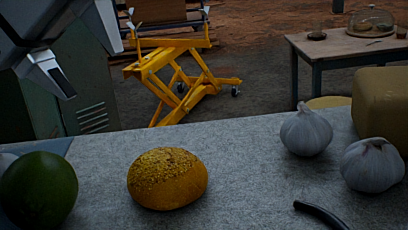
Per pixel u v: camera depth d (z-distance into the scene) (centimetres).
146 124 252.1
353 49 197.5
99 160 44.3
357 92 41.8
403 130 36.5
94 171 42.4
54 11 34.5
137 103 283.8
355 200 34.2
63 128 188.6
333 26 416.8
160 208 34.4
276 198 35.4
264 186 37.2
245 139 45.4
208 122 50.1
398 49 194.7
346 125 46.0
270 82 294.9
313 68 198.4
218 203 35.6
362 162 33.2
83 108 193.4
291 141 39.3
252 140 45.0
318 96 203.6
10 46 36.0
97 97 196.7
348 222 31.9
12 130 155.0
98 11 33.5
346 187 35.9
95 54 190.1
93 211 36.3
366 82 40.3
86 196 38.5
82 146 47.7
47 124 169.6
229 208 34.8
